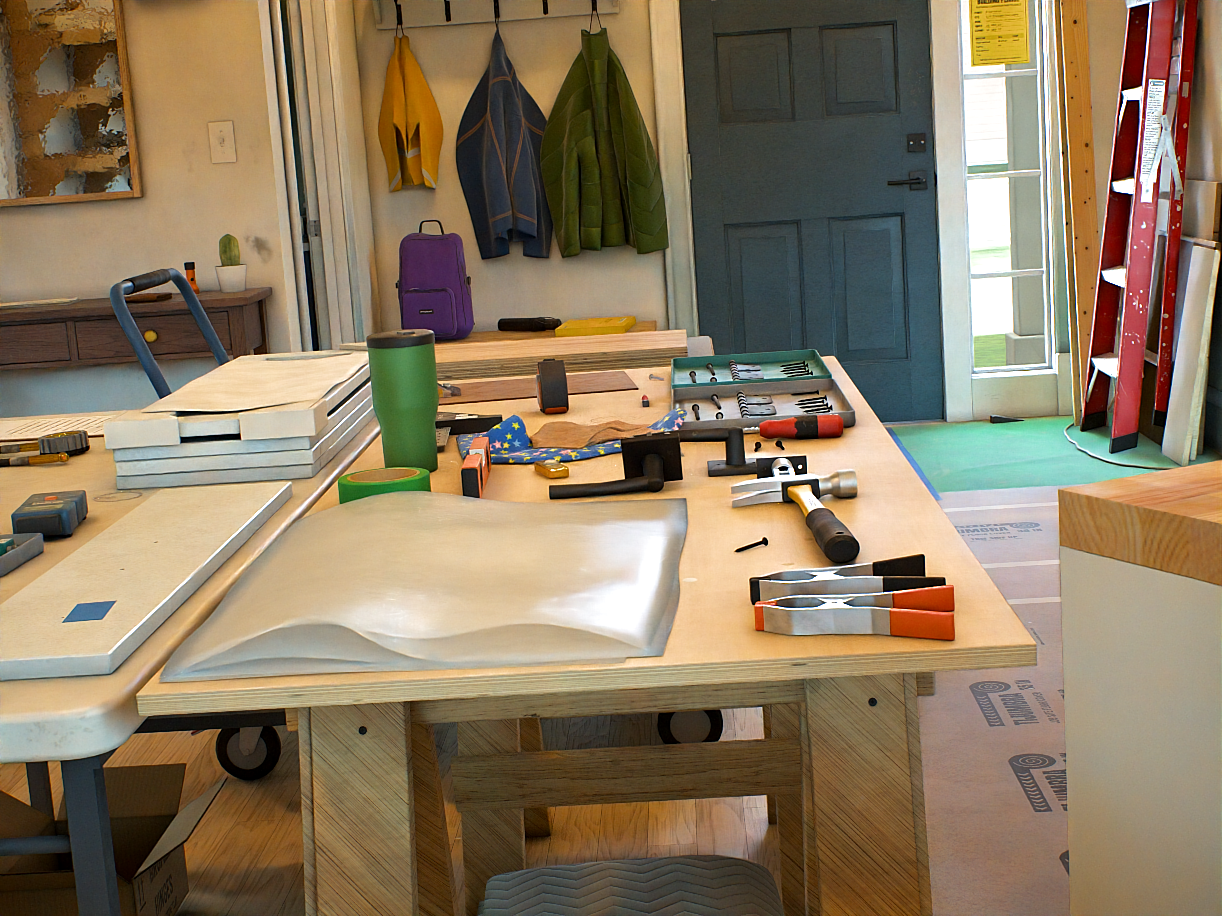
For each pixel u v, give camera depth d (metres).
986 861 3.043
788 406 2.692
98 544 2.071
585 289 7.258
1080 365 6.922
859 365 7.272
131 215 5.551
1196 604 1.156
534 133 7.157
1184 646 1.171
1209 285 5.998
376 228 7.246
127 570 1.929
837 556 1.740
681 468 2.186
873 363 7.272
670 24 7.067
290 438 2.499
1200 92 6.316
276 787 3.636
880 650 1.459
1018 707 3.804
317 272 6.640
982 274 7.255
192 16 5.447
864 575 1.648
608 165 7.025
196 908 3.077
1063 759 3.487
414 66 7.078
